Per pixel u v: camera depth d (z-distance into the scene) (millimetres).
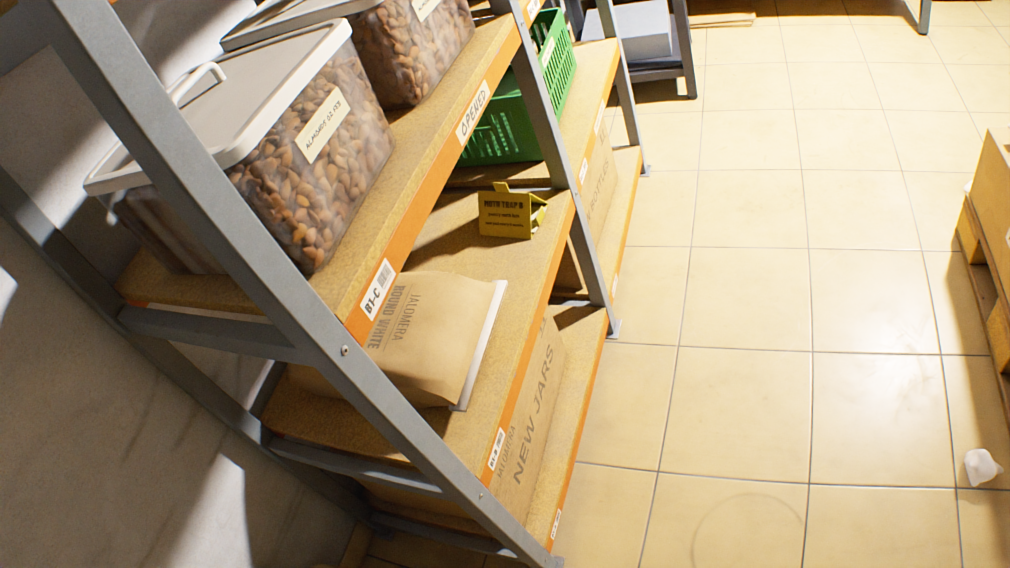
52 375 627
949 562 836
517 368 908
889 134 1618
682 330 1415
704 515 1094
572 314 1406
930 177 1451
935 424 1020
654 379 1350
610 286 1432
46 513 598
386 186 635
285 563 1024
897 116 1658
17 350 581
